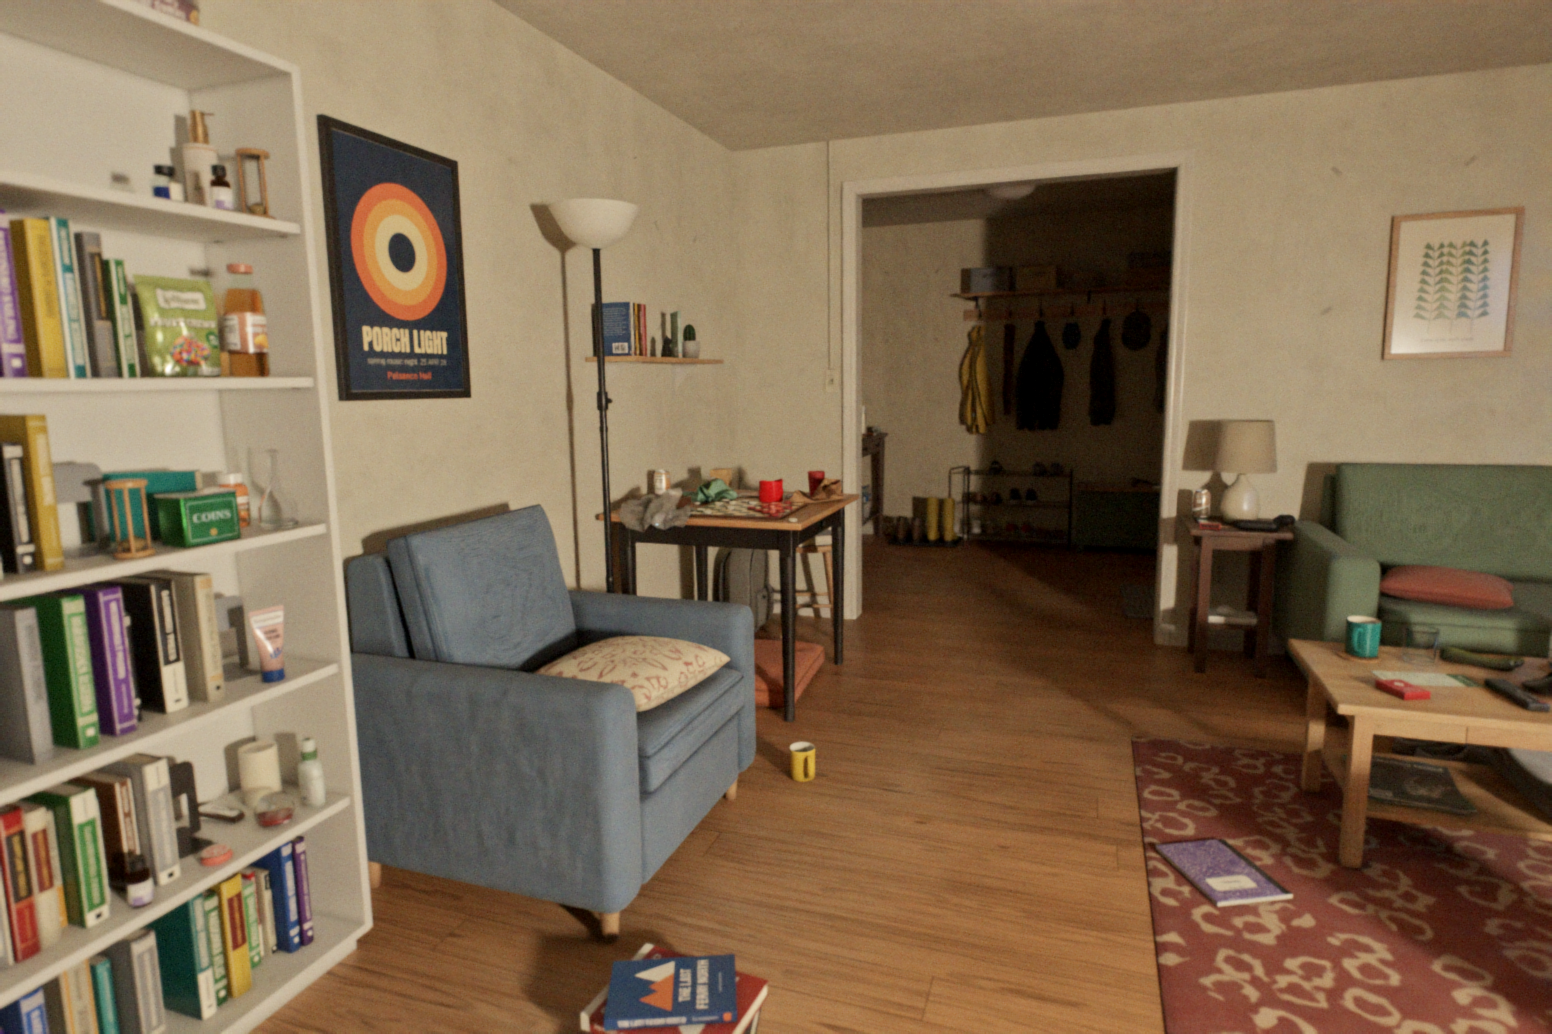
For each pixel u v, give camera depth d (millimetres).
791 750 2623
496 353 2637
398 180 2224
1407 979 1730
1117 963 1795
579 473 3092
